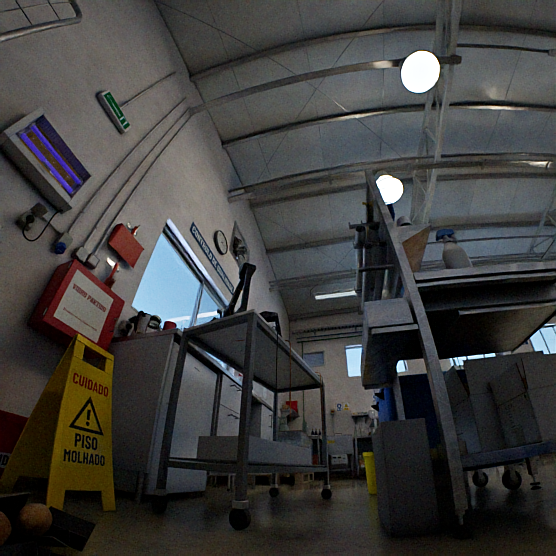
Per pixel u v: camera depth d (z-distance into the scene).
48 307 0.997
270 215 5.207
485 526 0.524
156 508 0.836
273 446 1.130
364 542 0.552
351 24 2.111
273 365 1.566
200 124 2.939
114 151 1.554
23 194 0.946
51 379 0.758
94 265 1.393
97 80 1.285
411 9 1.855
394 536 0.572
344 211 5.050
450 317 0.914
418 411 1.221
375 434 0.877
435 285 0.802
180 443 1.309
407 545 0.491
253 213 5.177
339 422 6.140
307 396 6.640
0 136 0.734
